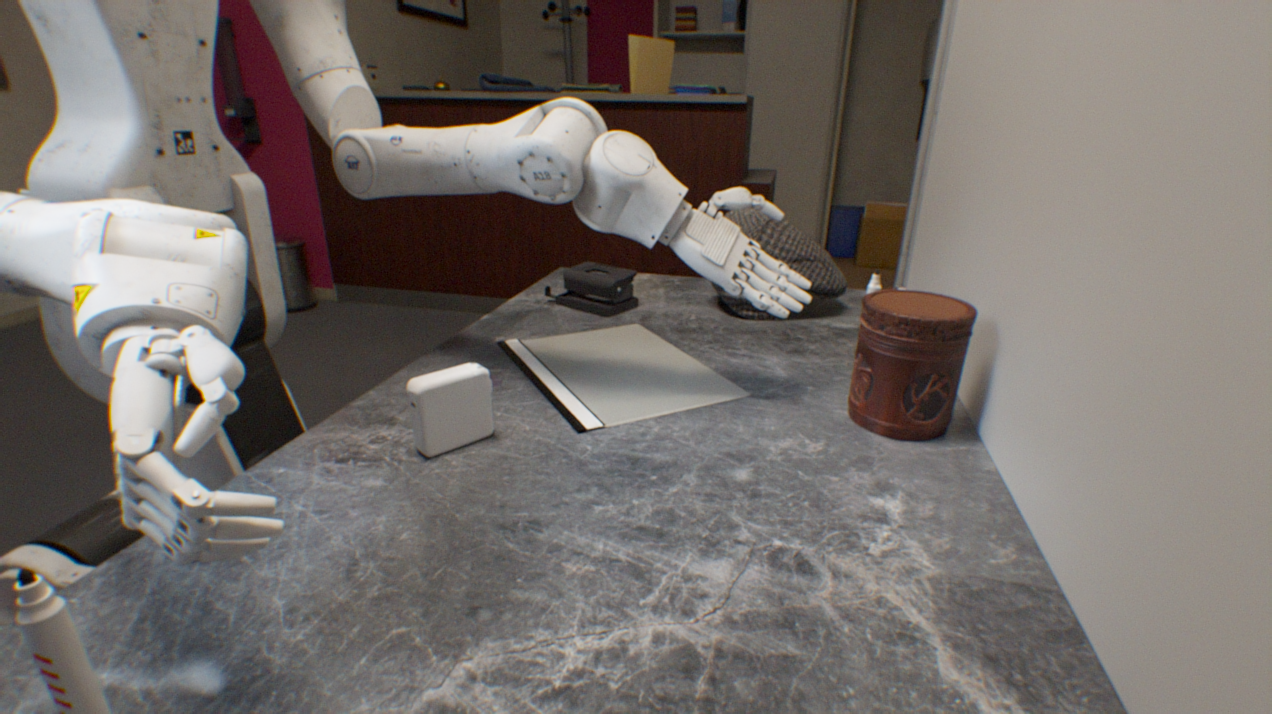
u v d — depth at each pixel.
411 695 0.387
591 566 0.498
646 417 0.737
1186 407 0.359
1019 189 0.666
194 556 0.381
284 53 0.819
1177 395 0.368
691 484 0.609
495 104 3.012
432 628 0.437
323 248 3.526
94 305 0.401
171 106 0.669
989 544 0.532
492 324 1.039
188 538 0.356
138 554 0.502
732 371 0.871
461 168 0.763
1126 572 0.400
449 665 0.408
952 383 0.677
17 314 3.149
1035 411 0.565
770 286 0.756
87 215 0.431
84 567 0.893
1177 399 0.368
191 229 0.466
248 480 0.602
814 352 0.944
